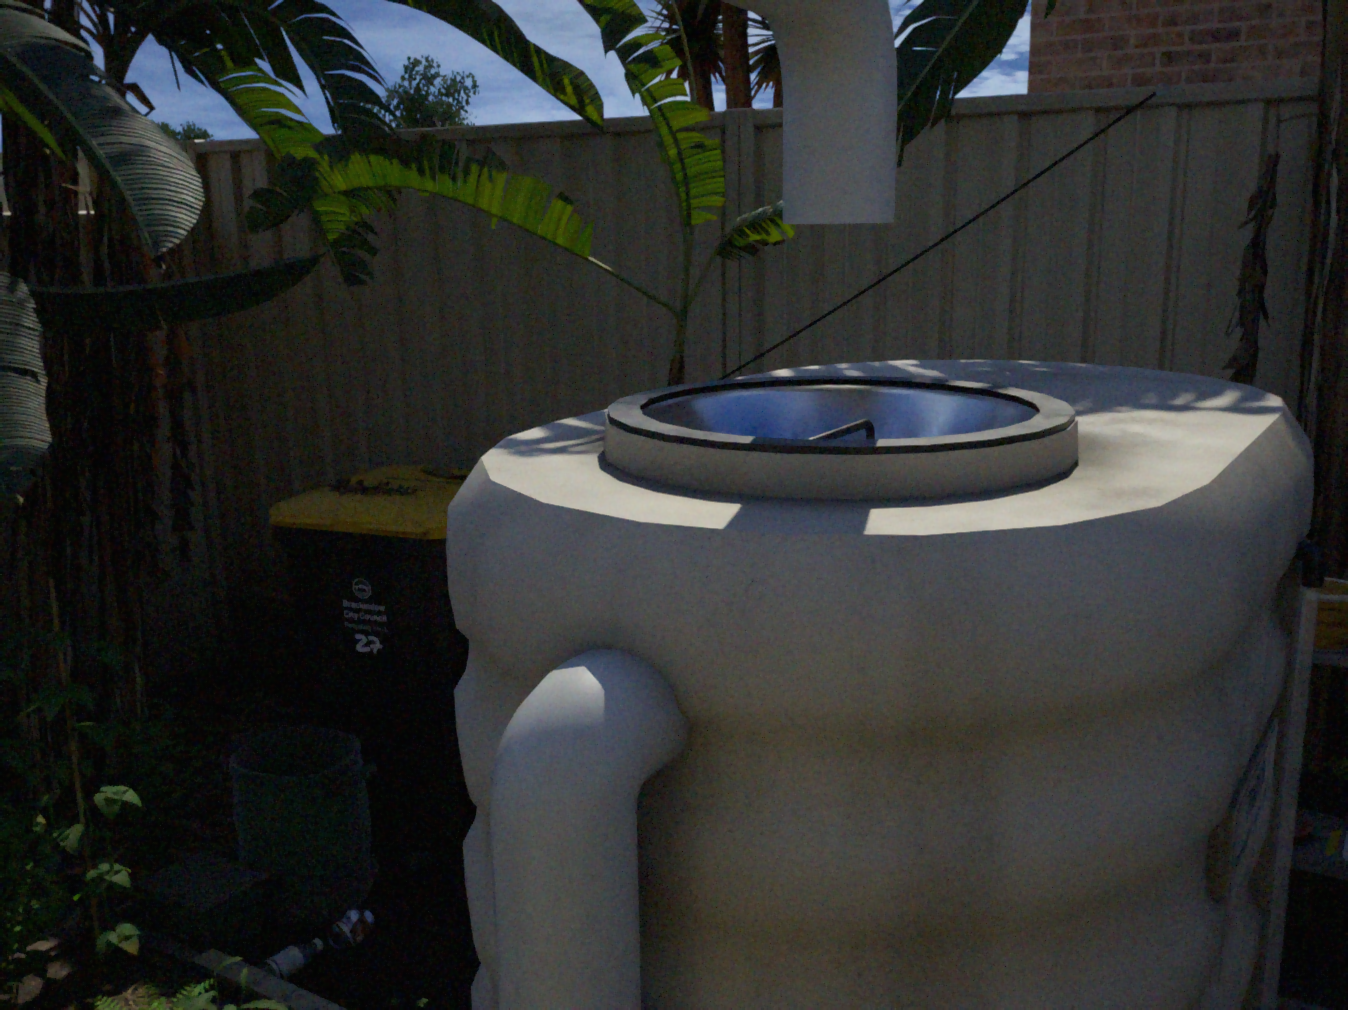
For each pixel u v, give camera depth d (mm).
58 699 2775
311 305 4722
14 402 2560
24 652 3984
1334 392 2817
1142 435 1099
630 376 4064
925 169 3413
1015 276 3362
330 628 3711
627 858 774
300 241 4691
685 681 803
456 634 3624
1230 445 1049
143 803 3660
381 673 3692
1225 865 978
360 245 4183
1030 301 3351
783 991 844
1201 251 3107
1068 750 820
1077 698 796
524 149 4104
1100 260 3239
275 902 3399
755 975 846
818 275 3666
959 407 1153
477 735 977
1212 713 935
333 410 4801
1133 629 810
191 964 3008
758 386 1211
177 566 5106
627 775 764
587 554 840
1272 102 2977
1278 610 1182
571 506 871
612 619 817
